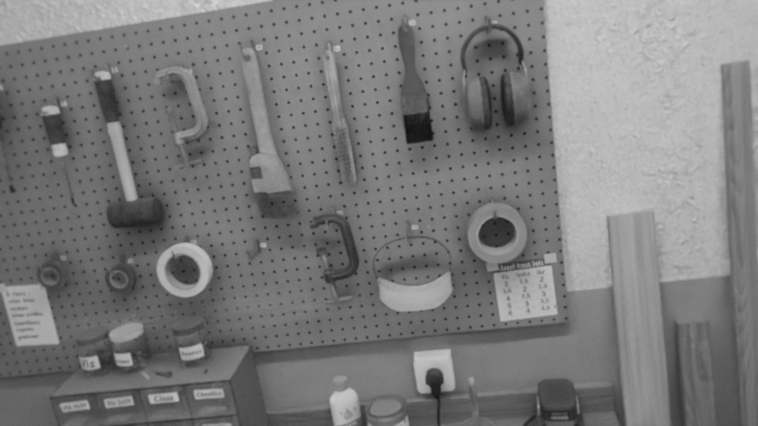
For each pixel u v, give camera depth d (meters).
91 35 1.336
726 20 1.242
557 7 1.262
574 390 1.367
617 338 1.408
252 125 1.358
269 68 1.321
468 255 1.395
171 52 1.330
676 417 1.486
